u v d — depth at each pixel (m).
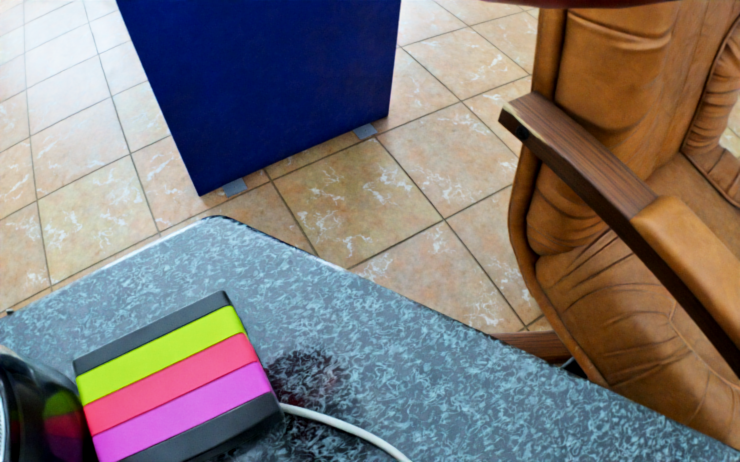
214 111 0.935
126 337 0.162
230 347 0.158
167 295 0.200
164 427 0.145
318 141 1.193
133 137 1.287
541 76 0.404
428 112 1.242
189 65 0.807
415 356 0.177
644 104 0.331
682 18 0.342
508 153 1.147
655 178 0.542
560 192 0.463
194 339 0.160
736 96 0.493
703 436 0.144
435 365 0.175
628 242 0.333
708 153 0.553
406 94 1.287
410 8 1.539
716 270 0.270
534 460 0.151
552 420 0.158
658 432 0.148
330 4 0.835
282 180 1.151
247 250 0.208
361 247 1.035
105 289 0.204
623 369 0.466
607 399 0.159
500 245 1.008
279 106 1.016
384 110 1.213
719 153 0.550
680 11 0.332
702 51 0.409
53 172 1.250
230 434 0.142
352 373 0.176
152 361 0.157
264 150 1.120
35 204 1.192
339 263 1.019
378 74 1.078
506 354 0.174
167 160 1.224
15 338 0.194
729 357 0.262
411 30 1.461
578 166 0.357
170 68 0.792
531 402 0.163
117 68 1.487
